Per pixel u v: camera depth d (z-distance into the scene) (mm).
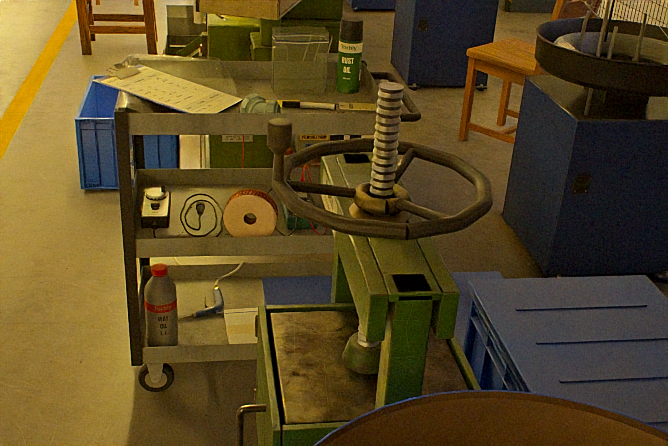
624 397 1305
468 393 1000
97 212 3294
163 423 2211
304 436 1165
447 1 4763
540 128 3018
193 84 2192
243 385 2373
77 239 3088
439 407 995
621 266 3016
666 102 2938
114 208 3334
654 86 2640
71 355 2454
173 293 2214
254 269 2644
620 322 1500
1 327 2561
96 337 2542
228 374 2414
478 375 1620
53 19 5993
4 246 3011
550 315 1508
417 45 4858
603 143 2770
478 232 3322
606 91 2697
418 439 1008
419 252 1097
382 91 1109
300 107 2147
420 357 1051
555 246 2933
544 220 2996
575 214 2883
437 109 4663
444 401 998
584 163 2795
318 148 1268
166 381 2307
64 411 2232
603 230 2932
